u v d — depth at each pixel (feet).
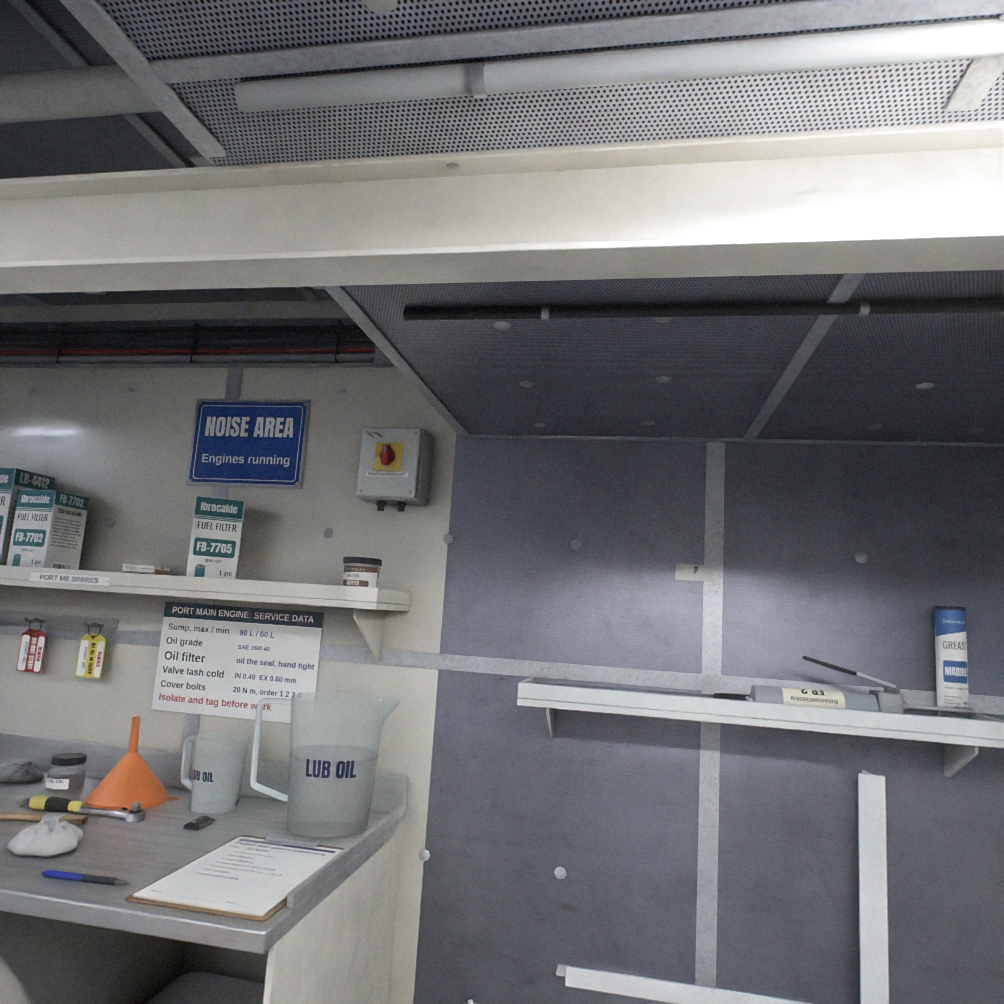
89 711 5.758
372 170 2.221
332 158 2.200
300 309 6.001
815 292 2.860
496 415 4.928
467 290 3.043
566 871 4.919
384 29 1.696
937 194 1.947
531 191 2.167
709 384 4.021
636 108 1.902
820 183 2.011
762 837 4.734
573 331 3.404
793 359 3.531
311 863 4.023
